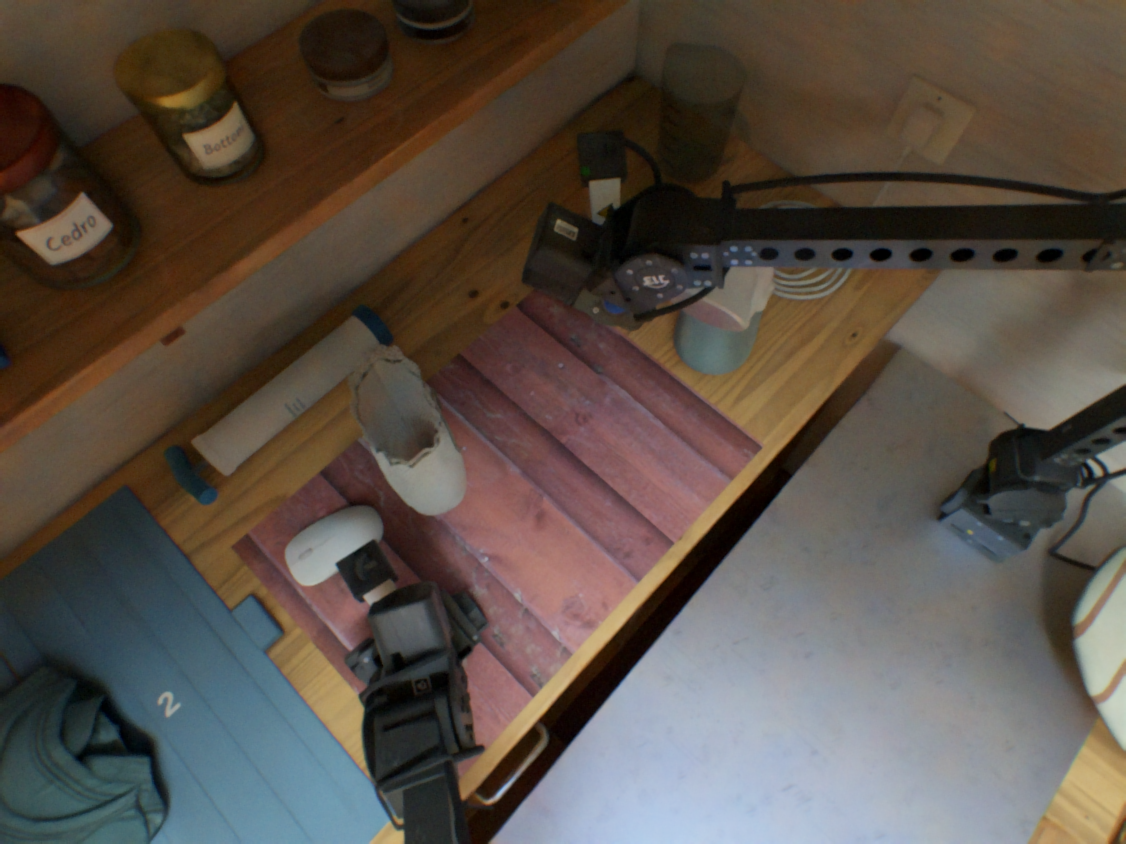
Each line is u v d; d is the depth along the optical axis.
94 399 0.776
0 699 0.706
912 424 0.997
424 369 0.917
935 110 0.823
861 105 0.896
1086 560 0.914
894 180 0.514
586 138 0.623
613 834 0.792
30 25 0.523
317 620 0.784
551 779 0.816
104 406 0.792
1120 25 0.655
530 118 1.023
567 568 0.805
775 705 0.846
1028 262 0.499
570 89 1.049
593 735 0.834
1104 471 0.857
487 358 0.922
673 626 0.885
